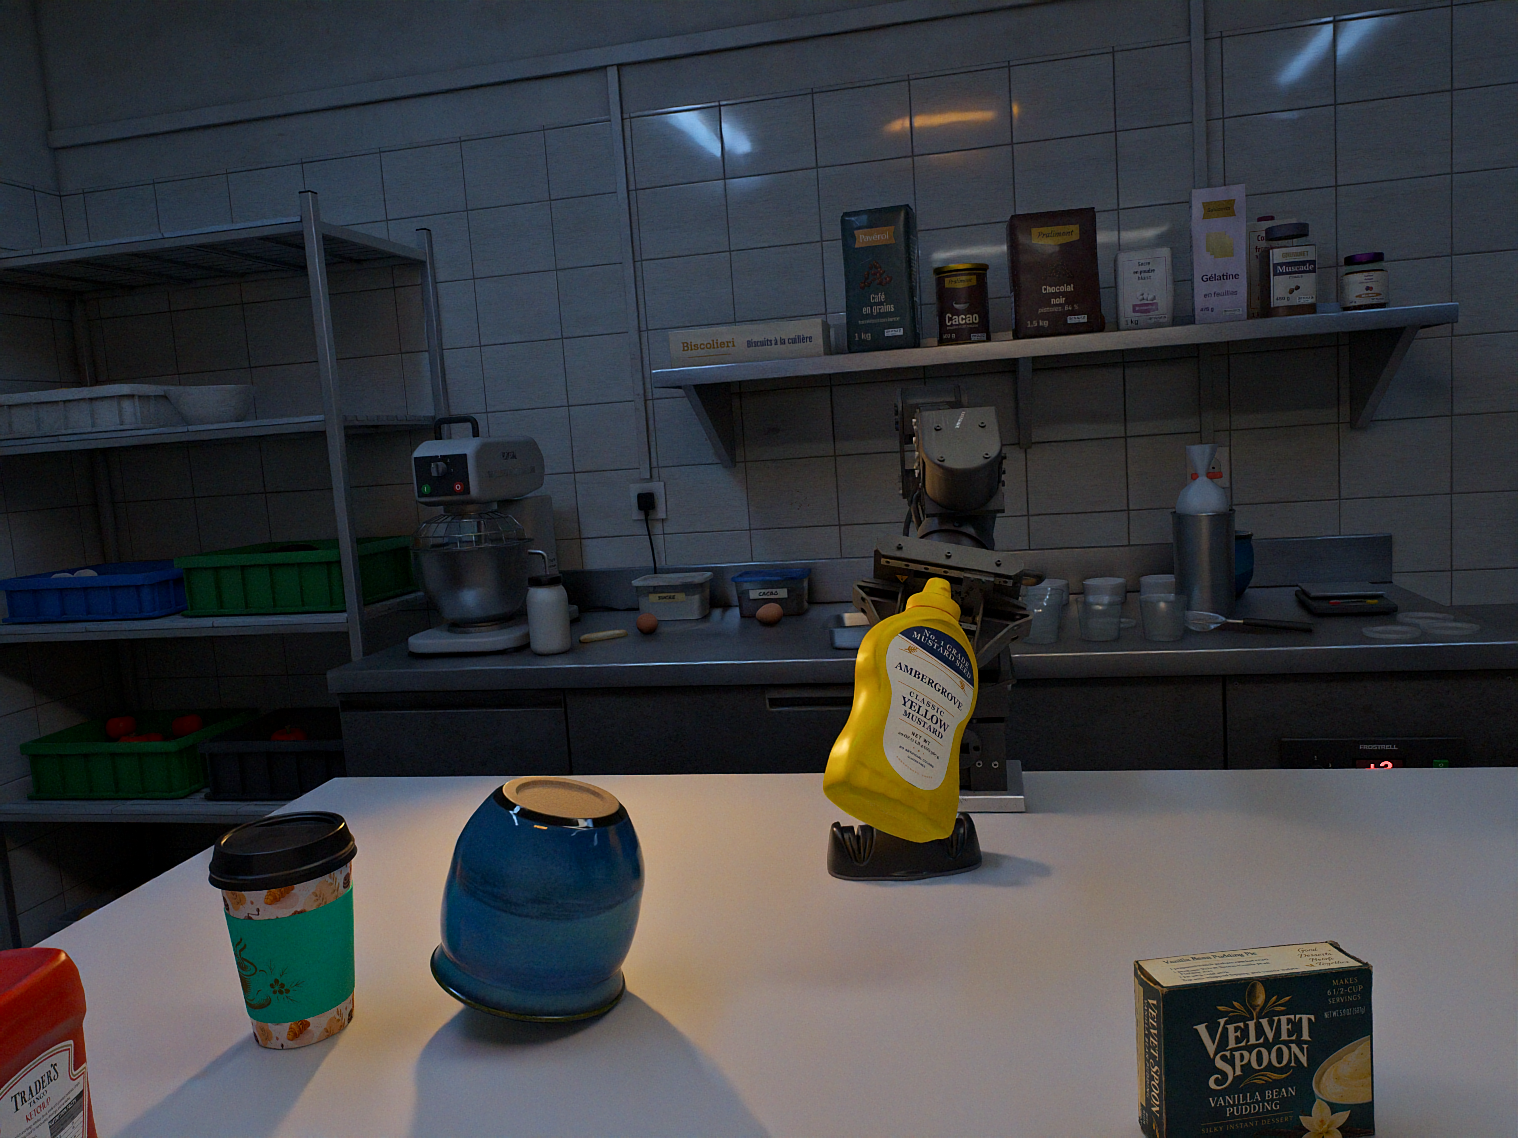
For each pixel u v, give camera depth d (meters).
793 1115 0.602
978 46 2.256
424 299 2.546
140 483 2.800
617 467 2.531
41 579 2.410
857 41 2.304
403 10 2.500
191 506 2.778
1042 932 0.794
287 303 2.652
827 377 2.405
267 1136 0.617
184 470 2.769
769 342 2.108
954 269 2.056
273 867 0.683
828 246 2.369
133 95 2.668
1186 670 1.745
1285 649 1.711
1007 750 1.842
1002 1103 0.600
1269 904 0.813
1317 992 0.541
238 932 0.696
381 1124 0.620
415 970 0.804
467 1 2.467
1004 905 0.843
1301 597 2.034
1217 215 1.959
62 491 2.712
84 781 2.462
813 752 1.913
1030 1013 0.688
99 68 2.677
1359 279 1.913
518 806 0.702
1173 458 2.278
